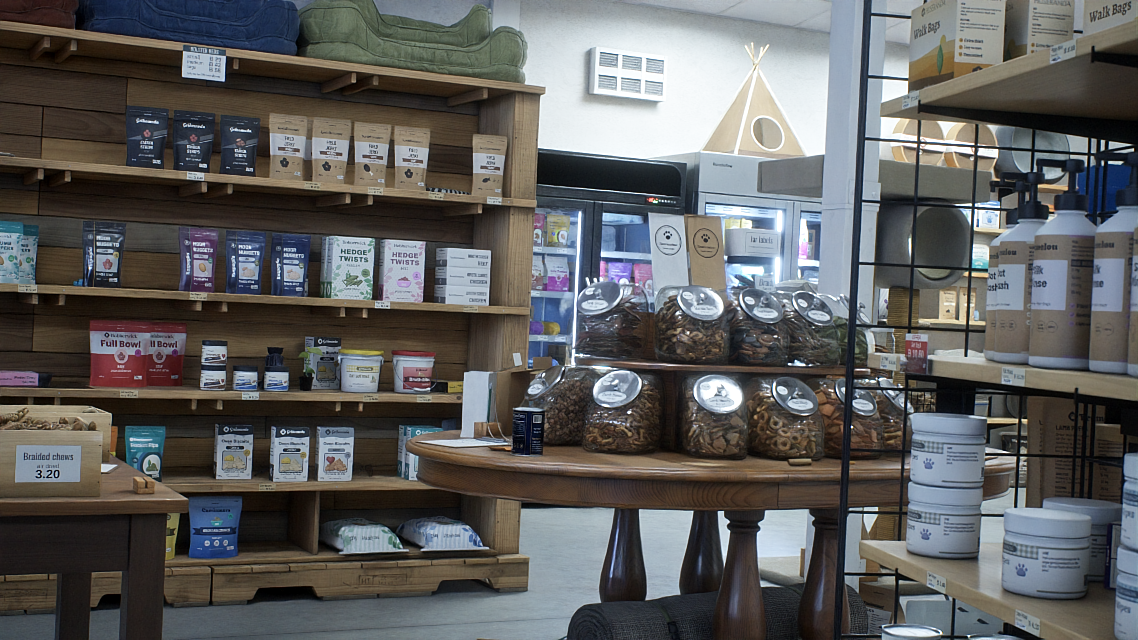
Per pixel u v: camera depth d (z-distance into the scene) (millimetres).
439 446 4053
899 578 1815
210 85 5921
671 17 9833
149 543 3169
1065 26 1786
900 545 1911
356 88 6009
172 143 5862
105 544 3136
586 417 4275
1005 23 1826
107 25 5378
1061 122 1845
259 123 5676
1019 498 10320
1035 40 1777
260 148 6019
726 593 4147
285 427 5735
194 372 5923
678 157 9175
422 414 6359
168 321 5872
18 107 5604
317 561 5756
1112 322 1445
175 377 5750
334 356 6039
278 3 5644
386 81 5990
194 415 5928
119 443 5800
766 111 9444
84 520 3116
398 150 5920
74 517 3107
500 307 6073
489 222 6298
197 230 5594
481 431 4304
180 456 5907
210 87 5922
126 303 5798
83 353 5744
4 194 5589
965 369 1658
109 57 5706
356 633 5192
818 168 6358
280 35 5654
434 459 3969
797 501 3933
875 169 6117
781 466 3954
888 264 1956
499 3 9225
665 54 9819
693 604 4311
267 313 6048
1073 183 1552
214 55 5517
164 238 5856
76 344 5718
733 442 4063
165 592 5455
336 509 6216
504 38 6053
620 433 4068
